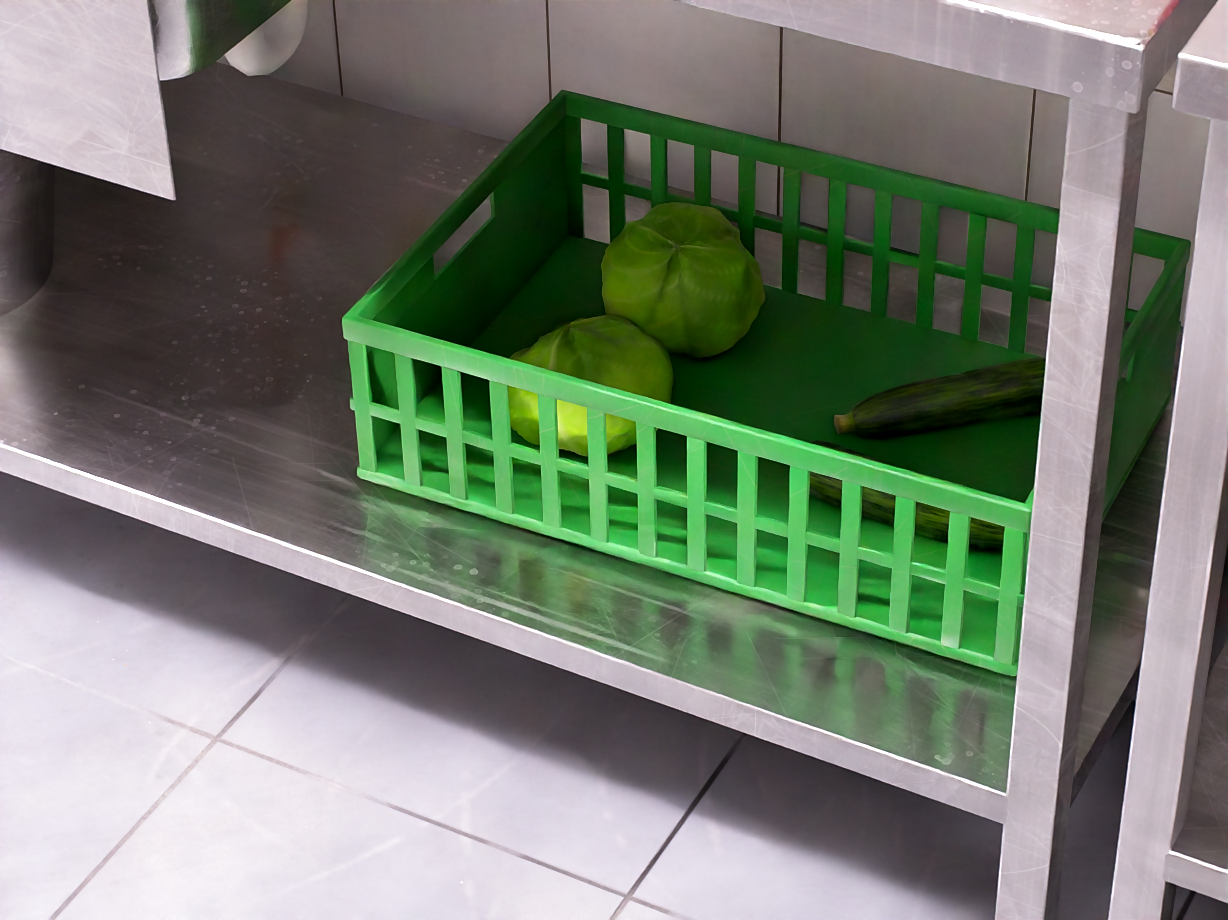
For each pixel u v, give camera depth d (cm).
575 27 282.5
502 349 258.3
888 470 218.2
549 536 240.5
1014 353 256.2
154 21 220.2
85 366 260.9
